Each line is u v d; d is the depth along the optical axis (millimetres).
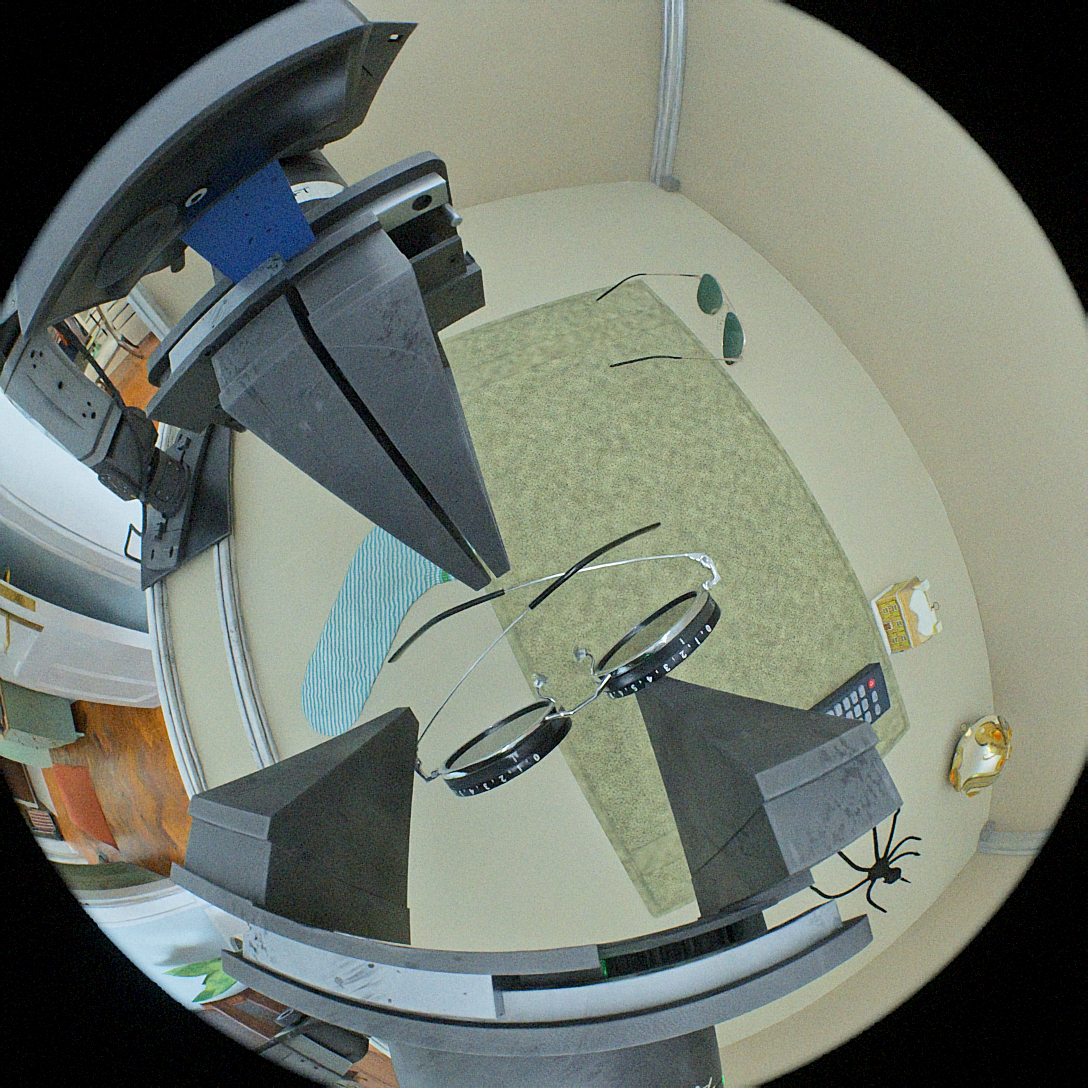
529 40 214
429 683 313
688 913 234
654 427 369
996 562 251
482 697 309
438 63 230
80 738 930
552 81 310
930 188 115
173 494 323
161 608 325
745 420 370
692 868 79
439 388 90
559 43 226
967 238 115
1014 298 95
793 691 291
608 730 293
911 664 287
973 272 140
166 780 947
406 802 108
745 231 466
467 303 134
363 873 68
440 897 251
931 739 255
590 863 260
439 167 74
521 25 177
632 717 295
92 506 444
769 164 321
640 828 265
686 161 462
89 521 429
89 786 810
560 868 260
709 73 239
